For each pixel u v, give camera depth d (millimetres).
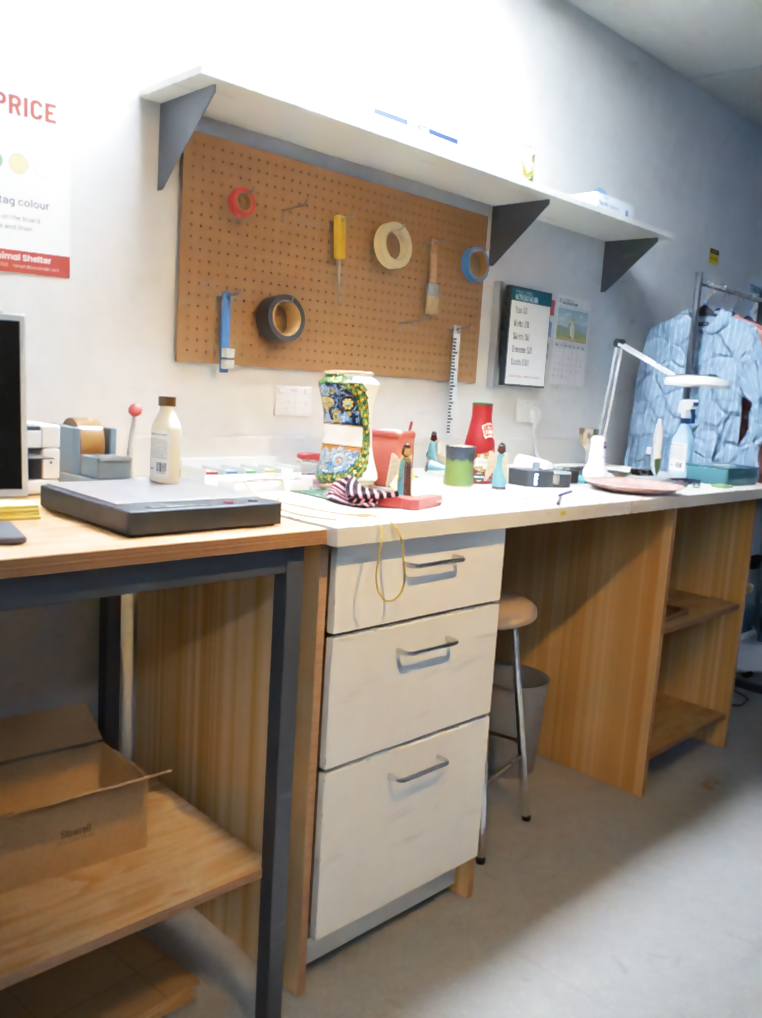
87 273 1753
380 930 1788
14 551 1062
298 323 2042
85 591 1137
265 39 1965
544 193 2396
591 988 1647
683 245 3466
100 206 1751
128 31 1737
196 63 1854
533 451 2904
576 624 2598
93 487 1374
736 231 3784
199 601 1738
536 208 2491
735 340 2956
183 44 1826
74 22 1659
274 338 2009
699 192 3498
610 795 2471
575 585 2593
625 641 2481
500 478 2086
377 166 2221
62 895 1350
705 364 3040
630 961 1735
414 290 2393
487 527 1673
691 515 2904
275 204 2026
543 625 2685
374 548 1518
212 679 1719
